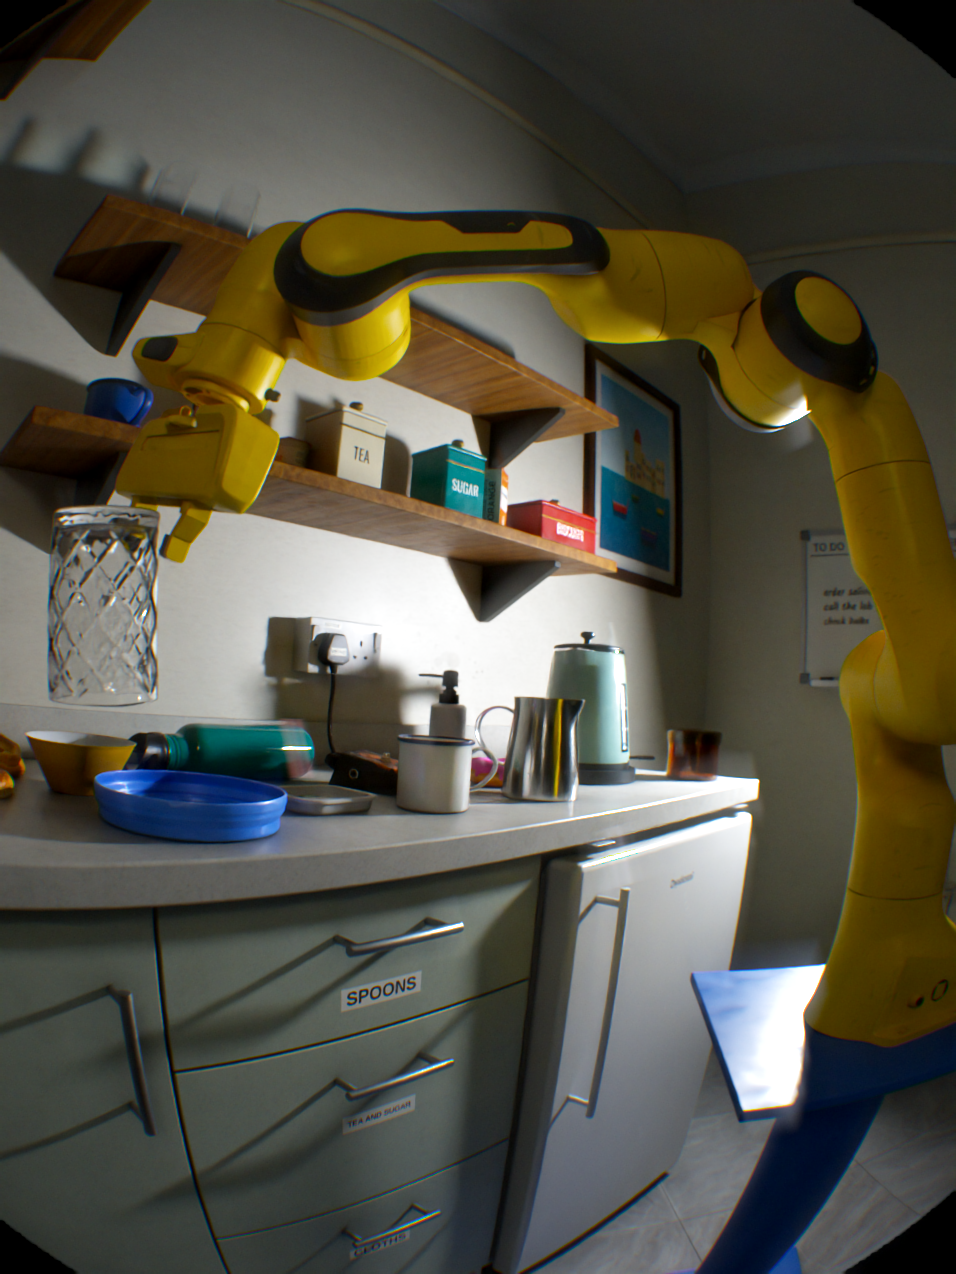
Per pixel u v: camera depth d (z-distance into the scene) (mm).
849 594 1913
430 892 691
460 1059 719
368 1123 619
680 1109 1097
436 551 1350
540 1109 793
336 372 601
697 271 555
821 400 572
